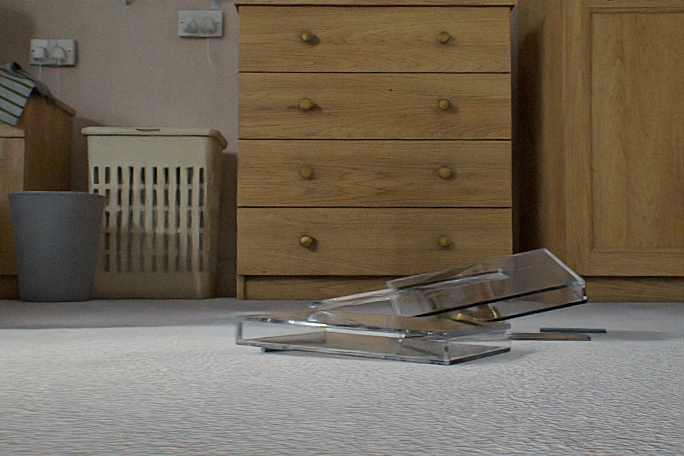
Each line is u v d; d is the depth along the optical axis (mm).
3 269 2357
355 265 2353
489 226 2361
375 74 2384
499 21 2395
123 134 2475
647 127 2256
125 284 2476
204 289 2492
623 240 2238
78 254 2171
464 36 2392
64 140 2716
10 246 2361
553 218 2359
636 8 2268
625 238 2239
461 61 2387
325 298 2379
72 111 2759
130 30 2852
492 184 2368
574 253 2227
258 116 2375
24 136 2379
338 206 2362
